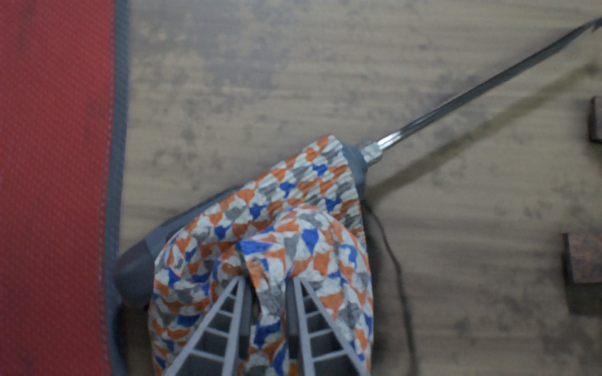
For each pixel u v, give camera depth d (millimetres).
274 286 130
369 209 249
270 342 132
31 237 234
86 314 225
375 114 266
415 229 248
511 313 239
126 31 270
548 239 251
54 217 238
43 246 233
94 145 249
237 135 257
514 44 284
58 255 232
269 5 282
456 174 258
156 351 200
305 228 148
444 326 235
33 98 255
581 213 256
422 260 244
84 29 269
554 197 258
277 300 129
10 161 245
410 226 248
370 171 256
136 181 247
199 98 262
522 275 245
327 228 154
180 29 274
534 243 250
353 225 227
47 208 239
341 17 283
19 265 230
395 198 252
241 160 253
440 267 243
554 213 255
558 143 267
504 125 268
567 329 238
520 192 257
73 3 273
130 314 228
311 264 146
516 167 262
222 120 259
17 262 231
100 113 255
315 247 148
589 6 295
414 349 231
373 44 279
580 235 240
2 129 250
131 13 275
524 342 235
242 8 280
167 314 185
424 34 283
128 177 247
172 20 275
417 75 274
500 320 237
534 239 250
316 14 282
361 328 146
